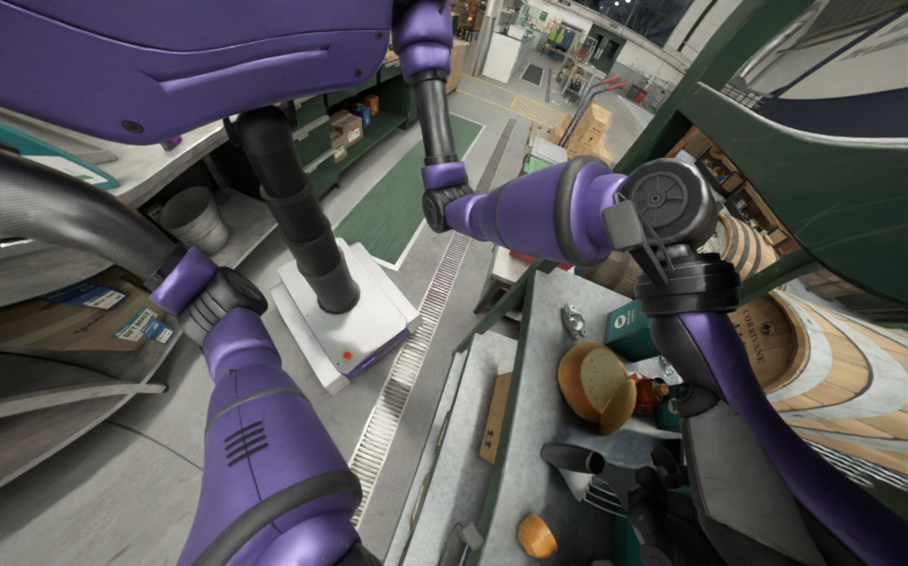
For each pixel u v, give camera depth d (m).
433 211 0.539
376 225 1.694
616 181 0.214
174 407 0.773
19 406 0.493
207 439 0.157
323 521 0.138
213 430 0.161
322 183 1.561
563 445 0.265
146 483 0.628
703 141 6.013
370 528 0.775
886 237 0.061
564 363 0.356
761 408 0.100
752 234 0.648
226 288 0.307
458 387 0.782
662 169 0.175
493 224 0.353
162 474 0.647
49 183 0.166
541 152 1.719
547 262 0.472
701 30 7.072
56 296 0.552
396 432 1.030
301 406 0.222
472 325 1.438
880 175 0.066
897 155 0.066
